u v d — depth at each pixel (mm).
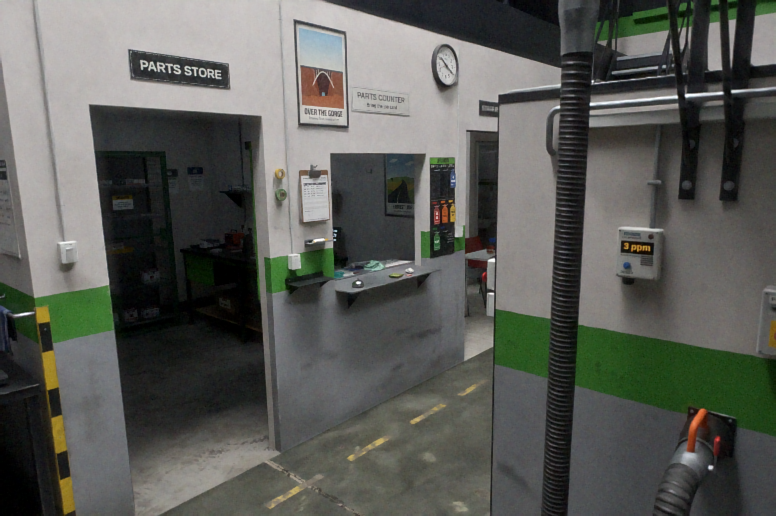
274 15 2978
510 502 2042
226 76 2796
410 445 3420
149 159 6159
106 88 2371
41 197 2229
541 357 1865
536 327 1861
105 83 2366
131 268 5655
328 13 3263
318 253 3409
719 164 1431
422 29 3937
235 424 3737
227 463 3247
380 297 3904
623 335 1666
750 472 1488
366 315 3812
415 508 2793
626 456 1715
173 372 4707
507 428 2002
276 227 3142
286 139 3114
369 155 4886
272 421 3369
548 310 1822
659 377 1613
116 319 5706
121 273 6048
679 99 1342
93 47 2315
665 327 1581
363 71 3534
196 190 6627
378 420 3761
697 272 1503
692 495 1249
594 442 1781
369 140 3646
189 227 6615
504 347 1959
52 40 2198
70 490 2435
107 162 5812
